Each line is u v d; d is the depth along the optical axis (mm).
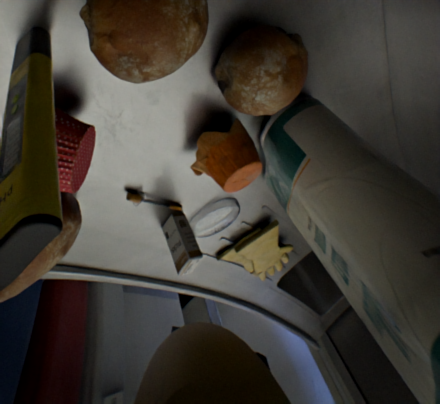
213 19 278
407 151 656
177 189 397
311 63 371
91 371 1502
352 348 1168
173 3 190
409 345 288
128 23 184
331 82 413
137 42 189
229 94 295
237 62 273
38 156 117
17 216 95
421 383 310
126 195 356
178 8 191
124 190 355
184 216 428
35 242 98
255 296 812
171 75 292
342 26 359
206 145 338
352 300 343
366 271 275
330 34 357
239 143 329
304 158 330
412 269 252
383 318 304
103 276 432
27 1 208
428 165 637
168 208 414
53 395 1340
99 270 433
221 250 580
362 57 416
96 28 194
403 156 697
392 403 1128
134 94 286
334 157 308
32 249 99
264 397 103
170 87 300
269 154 388
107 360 1539
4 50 218
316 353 1977
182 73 296
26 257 100
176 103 314
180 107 320
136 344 1884
